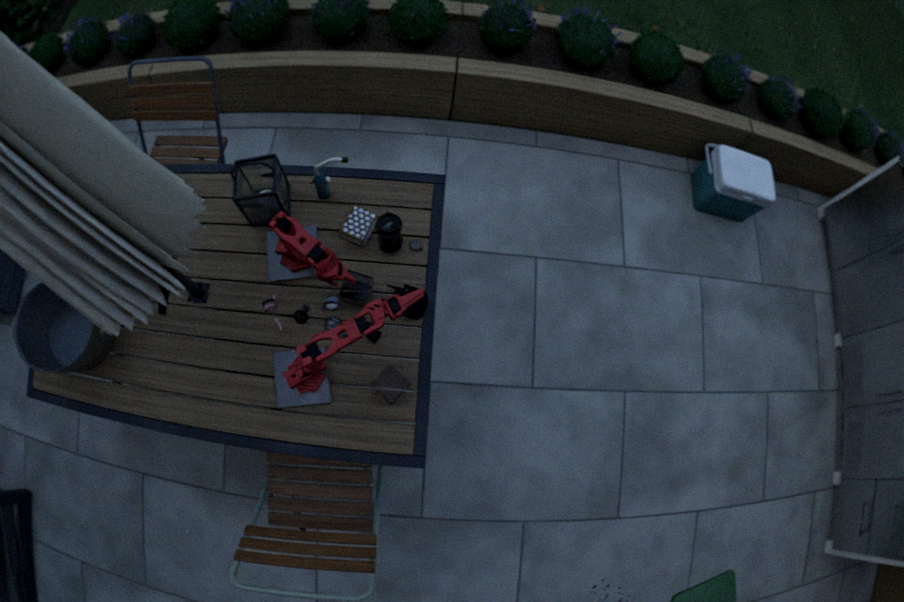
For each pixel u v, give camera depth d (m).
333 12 1.924
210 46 2.090
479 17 2.207
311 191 1.539
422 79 2.156
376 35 2.167
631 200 2.472
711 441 2.213
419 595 1.934
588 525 2.073
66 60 2.023
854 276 2.246
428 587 1.947
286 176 1.544
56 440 1.885
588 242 2.390
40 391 1.279
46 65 1.888
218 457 1.991
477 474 2.090
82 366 1.238
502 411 2.165
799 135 2.320
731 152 2.228
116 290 0.817
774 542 2.105
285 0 1.962
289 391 1.374
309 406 1.386
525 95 2.227
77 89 1.971
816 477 2.211
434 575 1.963
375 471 2.054
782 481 2.191
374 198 1.552
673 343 2.312
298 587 1.887
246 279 1.453
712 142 2.384
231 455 2.001
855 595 2.034
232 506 1.945
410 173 1.582
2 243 0.533
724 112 2.217
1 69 0.372
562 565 2.018
